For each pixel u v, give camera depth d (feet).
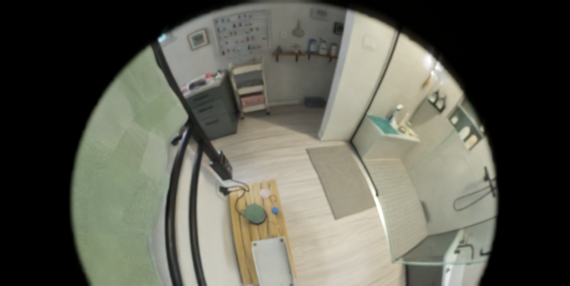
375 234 3.210
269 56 2.516
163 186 0.348
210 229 1.466
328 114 3.159
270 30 1.242
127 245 0.191
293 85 4.127
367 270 2.866
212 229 1.519
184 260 0.821
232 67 2.499
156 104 0.271
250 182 3.756
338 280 2.829
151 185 0.290
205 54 1.623
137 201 0.236
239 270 1.997
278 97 4.724
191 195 0.784
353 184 3.707
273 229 2.160
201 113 2.927
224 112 3.258
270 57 2.570
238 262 2.081
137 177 0.224
